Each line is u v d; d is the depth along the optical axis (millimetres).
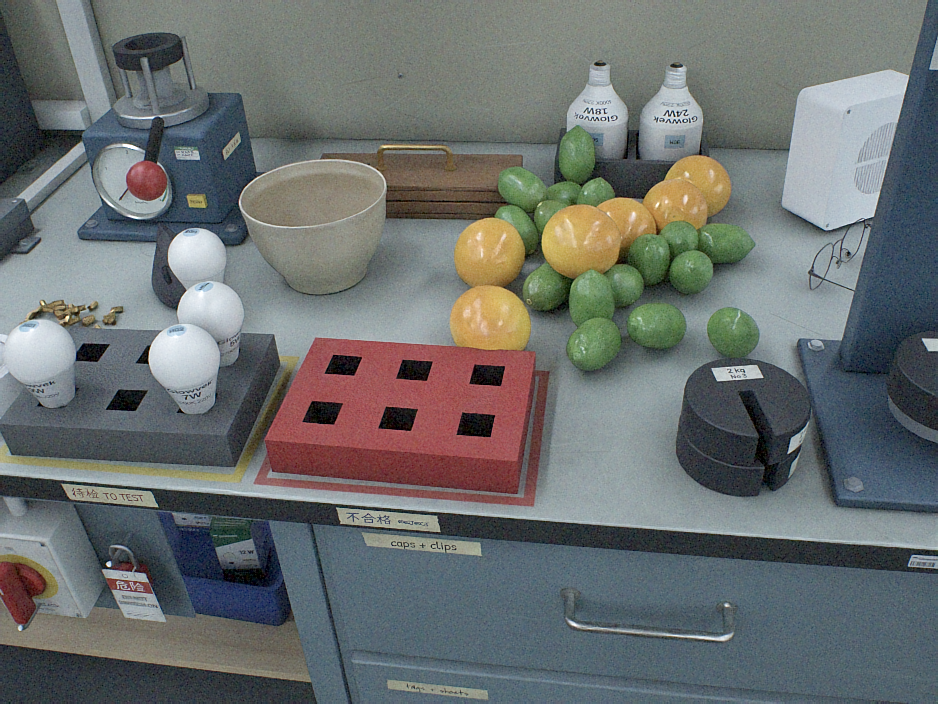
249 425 817
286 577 879
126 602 957
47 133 1408
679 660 848
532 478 758
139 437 774
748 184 1172
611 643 847
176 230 1107
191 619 1377
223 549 1391
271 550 1478
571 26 1191
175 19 1263
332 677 979
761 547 705
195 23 1263
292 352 916
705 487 741
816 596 765
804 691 851
